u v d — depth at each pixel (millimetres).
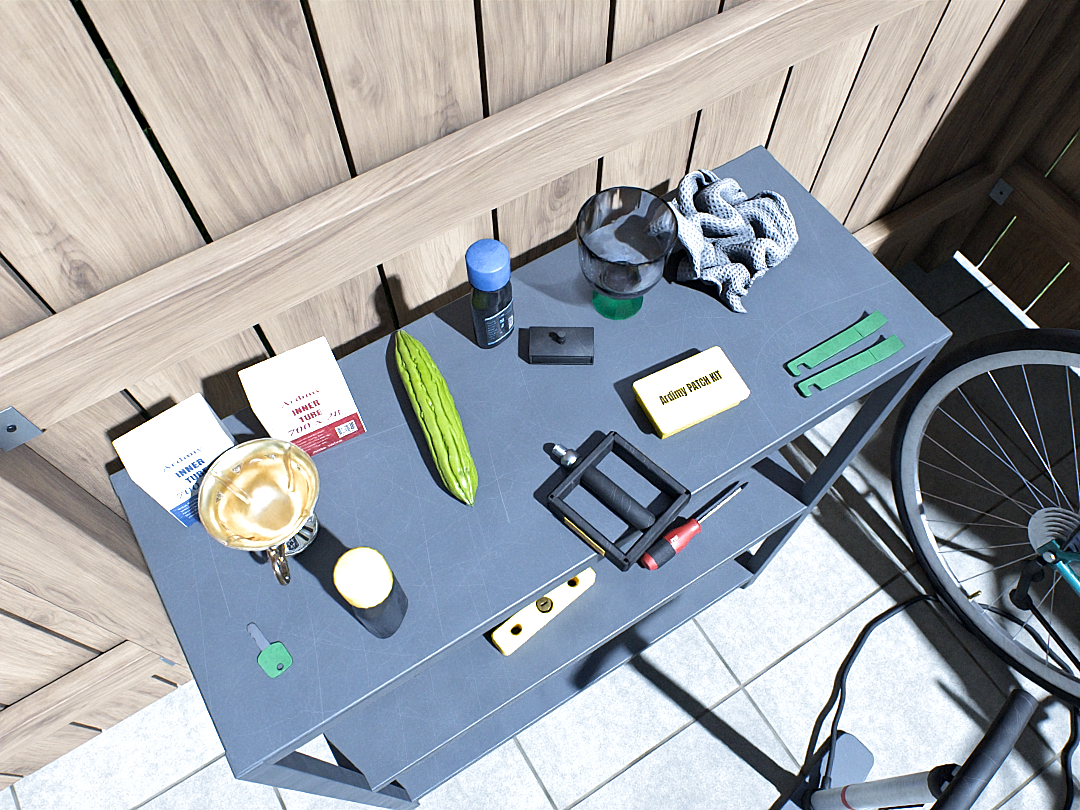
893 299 832
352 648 677
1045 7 1290
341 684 664
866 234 1579
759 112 1073
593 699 1515
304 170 733
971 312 1901
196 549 716
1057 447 1743
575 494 738
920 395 1433
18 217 617
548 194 961
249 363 900
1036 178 1643
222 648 677
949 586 1554
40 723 1206
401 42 686
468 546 716
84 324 694
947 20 1154
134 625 1034
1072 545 1250
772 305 830
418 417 742
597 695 1518
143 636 1071
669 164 1051
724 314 825
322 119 701
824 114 1170
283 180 729
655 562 1143
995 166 1640
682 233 795
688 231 800
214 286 727
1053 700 1508
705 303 831
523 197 940
